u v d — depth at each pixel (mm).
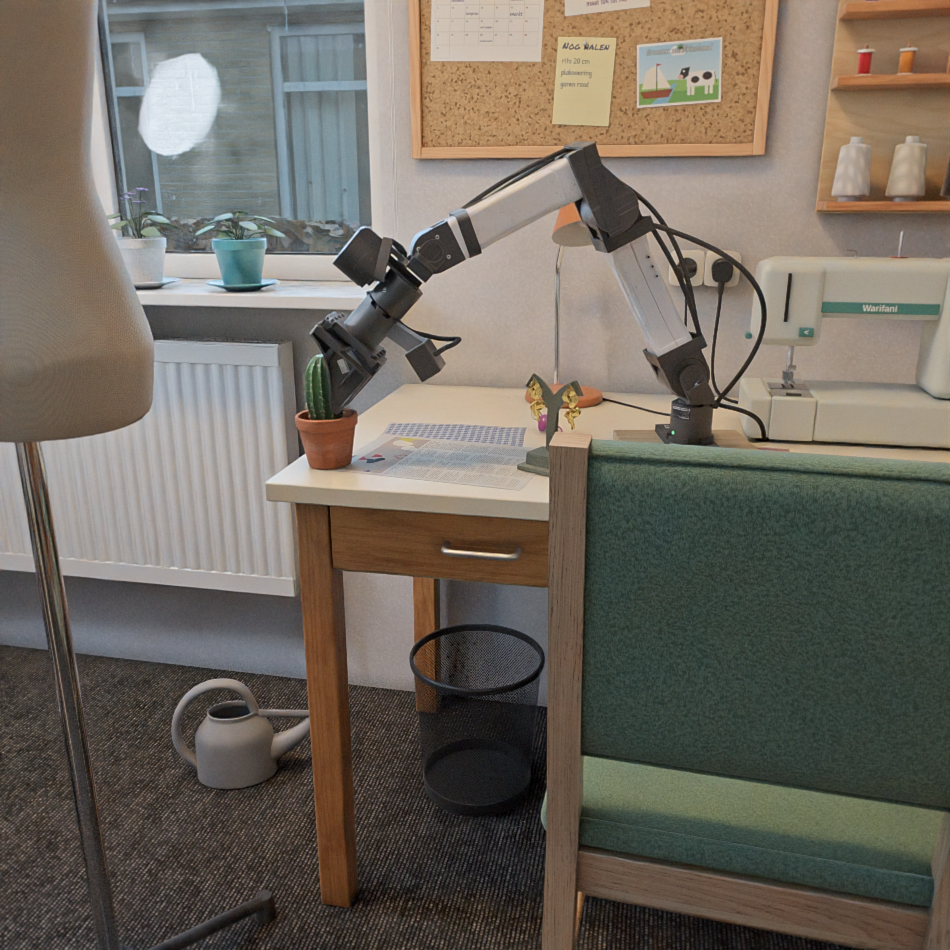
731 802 969
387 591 2029
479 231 1179
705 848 927
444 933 1406
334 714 1342
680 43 1558
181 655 2207
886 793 840
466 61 1642
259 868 1542
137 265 1748
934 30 1472
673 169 1635
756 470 747
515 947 1379
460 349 1822
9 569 2110
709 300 1691
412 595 2019
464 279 1777
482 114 1664
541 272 1742
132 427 1930
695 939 1394
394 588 2023
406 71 1682
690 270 1613
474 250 1178
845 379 1683
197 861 1559
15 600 2265
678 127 1601
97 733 1932
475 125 1673
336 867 1432
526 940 1392
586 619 845
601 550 810
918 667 772
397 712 2011
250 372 1829
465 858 1565
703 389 1270
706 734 861
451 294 1792
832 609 771
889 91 1512
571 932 982
